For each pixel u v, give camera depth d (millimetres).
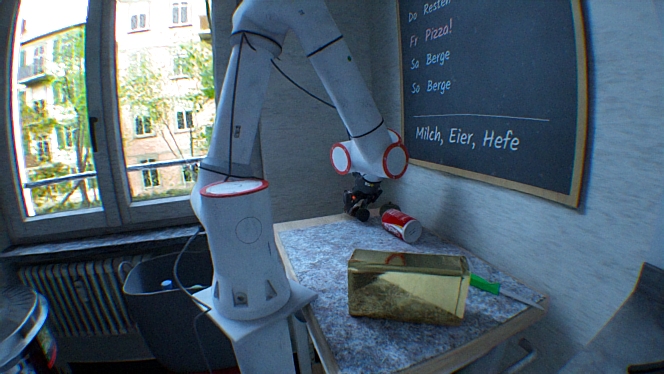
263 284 447
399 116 961
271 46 527
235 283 434
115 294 1014
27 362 474
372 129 553
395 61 925
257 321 432
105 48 834
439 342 384
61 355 690
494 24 503
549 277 475
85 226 953
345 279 585
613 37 281
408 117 889
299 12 429
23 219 837
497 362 530
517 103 498
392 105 993
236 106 522
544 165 461
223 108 525
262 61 529
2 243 771
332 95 528
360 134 562
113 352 1110
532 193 496
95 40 800
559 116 413
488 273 555
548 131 441
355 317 462
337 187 1170
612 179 339
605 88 324
